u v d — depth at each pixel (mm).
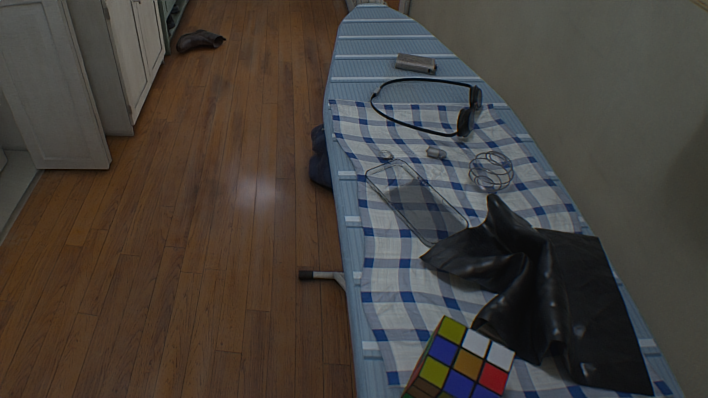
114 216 1812
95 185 1974
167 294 1492
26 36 1638
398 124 742
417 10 1558
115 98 2096
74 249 1695
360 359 446
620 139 553
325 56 2631
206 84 2536
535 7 781
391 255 541
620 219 545
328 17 3053
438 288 494
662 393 348
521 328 425
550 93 737
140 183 1951
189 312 1428
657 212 476
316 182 1803
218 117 2270
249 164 1964
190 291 1491
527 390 385
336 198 639
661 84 475
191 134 2186
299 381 1202
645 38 501
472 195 597
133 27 2163
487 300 470
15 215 1874
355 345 462
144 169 2022
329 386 1178
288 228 1655
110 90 2071
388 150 693
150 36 2450
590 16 618
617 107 559
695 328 397
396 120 728
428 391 361
